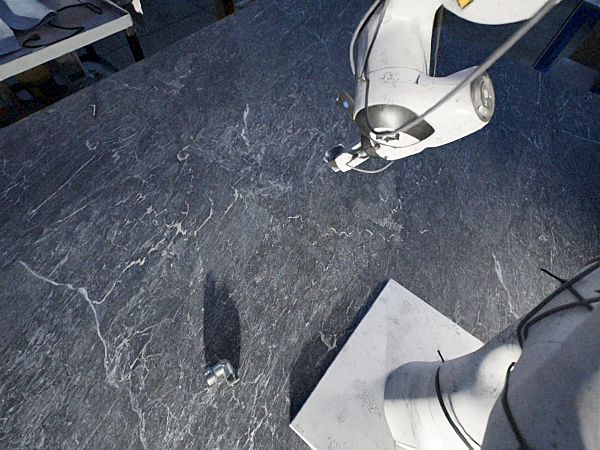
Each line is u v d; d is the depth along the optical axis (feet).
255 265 2.161
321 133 2.853
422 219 2.430
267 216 2.369
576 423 0.592
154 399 1.731
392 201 2.504
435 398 1.282
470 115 1.315
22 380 1.748
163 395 1.742
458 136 1.459
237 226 2.311
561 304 0.893
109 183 2.446
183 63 3.263
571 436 0.596
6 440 1.614
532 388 0.692
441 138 1.487
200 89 3.071
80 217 2.280
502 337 1.077
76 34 3.342
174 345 1.874
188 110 2.911
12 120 4.098
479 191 2.602
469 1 0.711
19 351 1.820
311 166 2.646
